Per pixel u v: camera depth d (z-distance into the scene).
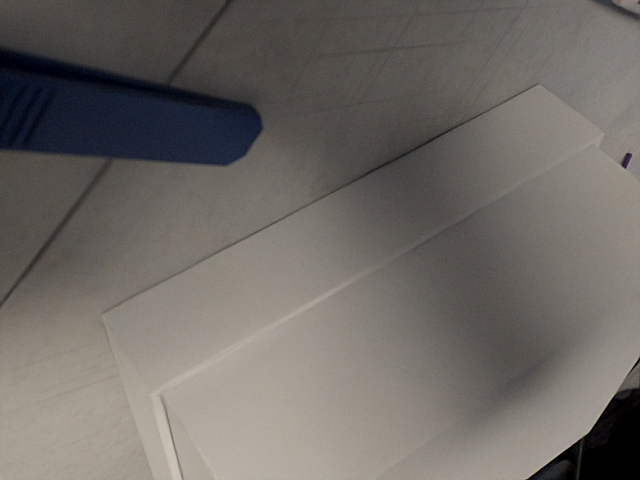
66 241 0.131
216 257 0.158
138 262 0.146
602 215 0.166
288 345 0.148
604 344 0.165
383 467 0.133
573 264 0.158
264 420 0.139
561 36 0.180
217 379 0.144
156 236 0.144
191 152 0.127
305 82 0.138
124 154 0.117
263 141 0.143
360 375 0.144
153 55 0.113
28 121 0.100
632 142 0.259
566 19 0.176
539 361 0.145
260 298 0.152
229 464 0.134
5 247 0.123
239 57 0.124
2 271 0.127
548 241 0.162
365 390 0.142
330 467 0.133
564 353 0.150
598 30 0.189
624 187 0.171
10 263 0.127
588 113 0.221
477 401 0.140
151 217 0.139
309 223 0.163
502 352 0.146
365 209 0.166
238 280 0.155
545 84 0.193
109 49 0.108
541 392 0.161
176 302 0.152
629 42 0.204
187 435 0.139
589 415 0.211
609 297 0.153
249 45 0.123
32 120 0.101
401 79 0.155
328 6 0.128
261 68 0.129
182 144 0.124
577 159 0.177
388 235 0.161
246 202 0.153
